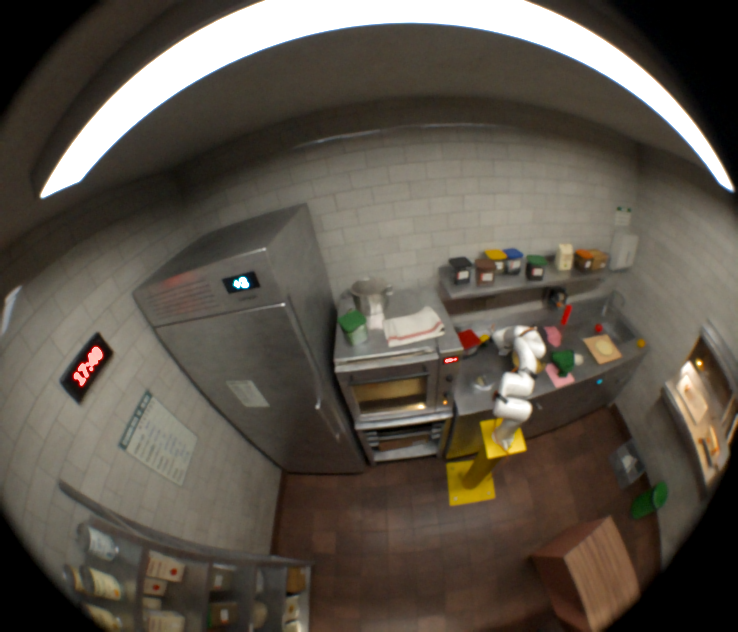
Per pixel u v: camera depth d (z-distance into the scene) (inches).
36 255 12.47
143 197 33.87
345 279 59.84
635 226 40.76
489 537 45.00
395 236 53.08
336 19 5.77
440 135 39.27
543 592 21.09
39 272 13.33
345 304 59.45
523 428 57.60
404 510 59.91
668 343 31.07
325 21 5.83
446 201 47.68
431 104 35.42
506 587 28.86
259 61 11.63
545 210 45.99
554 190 42.54
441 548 46.87
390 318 51.66
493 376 54.32
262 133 39.35
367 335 47.32
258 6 3.51
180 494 31.46
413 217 50.30
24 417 7.80
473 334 60.83
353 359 45.17
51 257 15.35
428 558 45.21
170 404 37.36
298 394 42.52
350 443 55.35
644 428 36.91
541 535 38.21
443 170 43.69
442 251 54.76
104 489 16.67
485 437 41.84
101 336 23.78
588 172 37.33
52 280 15.84
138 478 24.10
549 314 63.42
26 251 10.49
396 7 4.85
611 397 54.75
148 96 6.51
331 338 53.49
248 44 6.29
